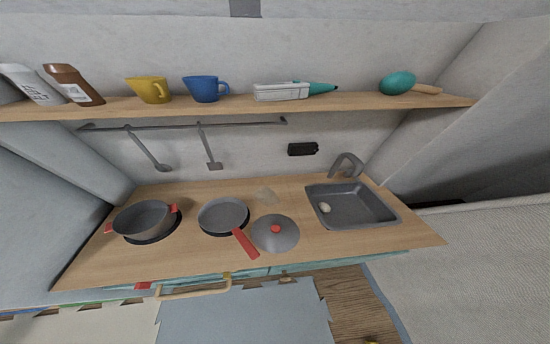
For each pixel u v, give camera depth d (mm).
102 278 267
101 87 241
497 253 366
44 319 547
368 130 375
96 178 333
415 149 340
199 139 343
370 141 408
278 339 510
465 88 254
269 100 229
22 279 234
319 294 612
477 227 394
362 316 561
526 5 228
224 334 519
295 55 234
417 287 490
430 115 305
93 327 532
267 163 436
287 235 320
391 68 264
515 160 613
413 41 236
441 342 424
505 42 211
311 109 222
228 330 526
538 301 317
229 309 569
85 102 202
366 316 561
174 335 517
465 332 391
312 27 210
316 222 356
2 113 184
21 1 178
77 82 188
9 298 220
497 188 786
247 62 235
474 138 472
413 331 484
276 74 253
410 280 508
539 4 229
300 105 215
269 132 348
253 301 588
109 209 389
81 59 211
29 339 509
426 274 474
